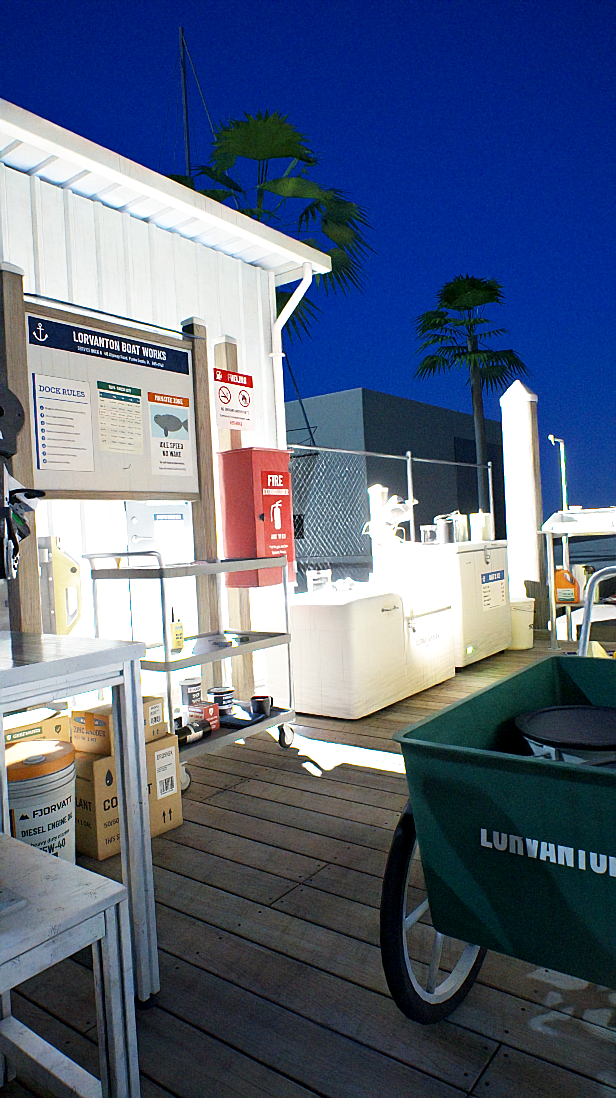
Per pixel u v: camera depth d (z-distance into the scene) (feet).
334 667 11.796
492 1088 3.932
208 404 11.509
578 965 3.328
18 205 14.763
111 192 16.314
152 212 17.434
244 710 10.953
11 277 8.799
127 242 16.953
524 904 3.457
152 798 7.579
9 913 3.136
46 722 7.918
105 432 9.964
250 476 11.202
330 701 11.876
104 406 9.965
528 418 19.565
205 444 11.424
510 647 17.701
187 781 8.881
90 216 16.210
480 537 16.880
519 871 3.450
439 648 14.054
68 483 9.459
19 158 14.645
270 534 11.468
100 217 16.330
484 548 16.144
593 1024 4.418
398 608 12.444
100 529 16.164
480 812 3.536
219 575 11.337
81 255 15.983
